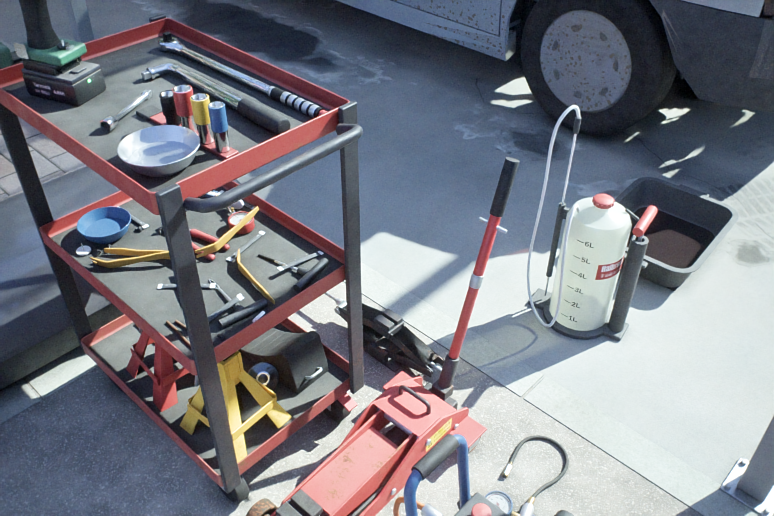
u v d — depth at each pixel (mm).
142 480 1611
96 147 1171
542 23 2692
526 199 2478
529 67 2819
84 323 1720
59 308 1754
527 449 1684
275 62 3320
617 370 1876
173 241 1060
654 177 2592
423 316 2022
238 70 1398
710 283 2146
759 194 2513
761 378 1859
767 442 1487
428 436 1547
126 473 1625
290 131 1160
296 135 1174
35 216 1507
